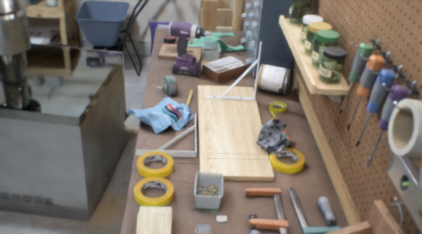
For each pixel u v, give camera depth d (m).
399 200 1.062
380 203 1.034
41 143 2.343
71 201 2.516
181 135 1.709
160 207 1.349
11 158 2.412
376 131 1.199
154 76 2.125
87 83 2.527
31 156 2.391
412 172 0.974
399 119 0.945
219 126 1.767
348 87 1.394
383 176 1.150
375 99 1.097
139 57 4.235
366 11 1.289
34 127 2.298
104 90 2.589
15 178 2.478
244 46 2.478
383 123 1.044
